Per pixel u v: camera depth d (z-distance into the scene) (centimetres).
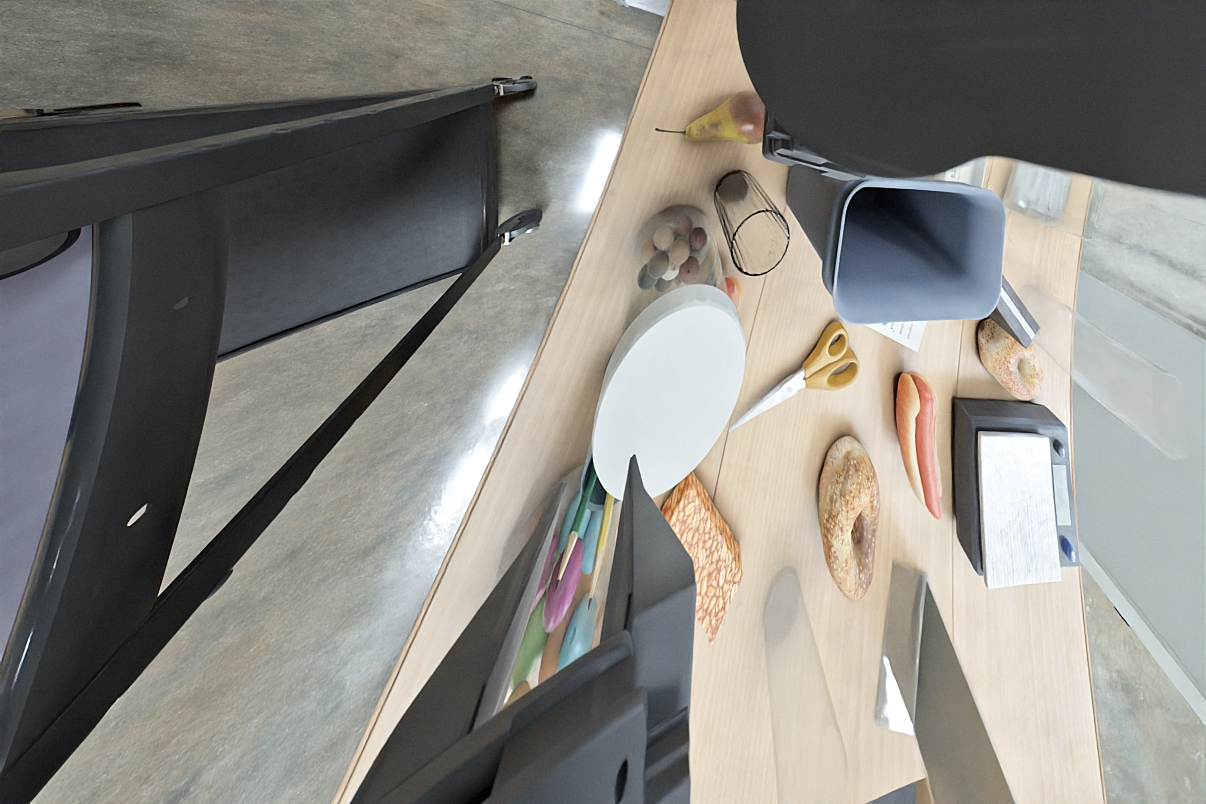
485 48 100.6
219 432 93.8
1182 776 220.3
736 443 38.3
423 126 82.1
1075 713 55.1
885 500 45.7
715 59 34.9
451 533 109.5
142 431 42.5
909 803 51.5
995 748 50.6
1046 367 56.2
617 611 12.6
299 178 77.5
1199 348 125.4
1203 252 247.8
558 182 109.6
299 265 78.9
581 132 111.0
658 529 13.3
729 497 38.3
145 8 85.0
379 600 106.2
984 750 41.9
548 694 10.3
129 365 40.9
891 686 45.8
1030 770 52.2
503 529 31.3
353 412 60.3
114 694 46.3
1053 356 56.8
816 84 5.8
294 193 77.5
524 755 9.8
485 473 30.4
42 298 39.5
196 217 42.4
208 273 43.6
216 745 100.8
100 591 43.5
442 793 9.7
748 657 39.6
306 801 106.6
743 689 39.5
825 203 29.5
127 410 41.5
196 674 98.3
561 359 31.5
